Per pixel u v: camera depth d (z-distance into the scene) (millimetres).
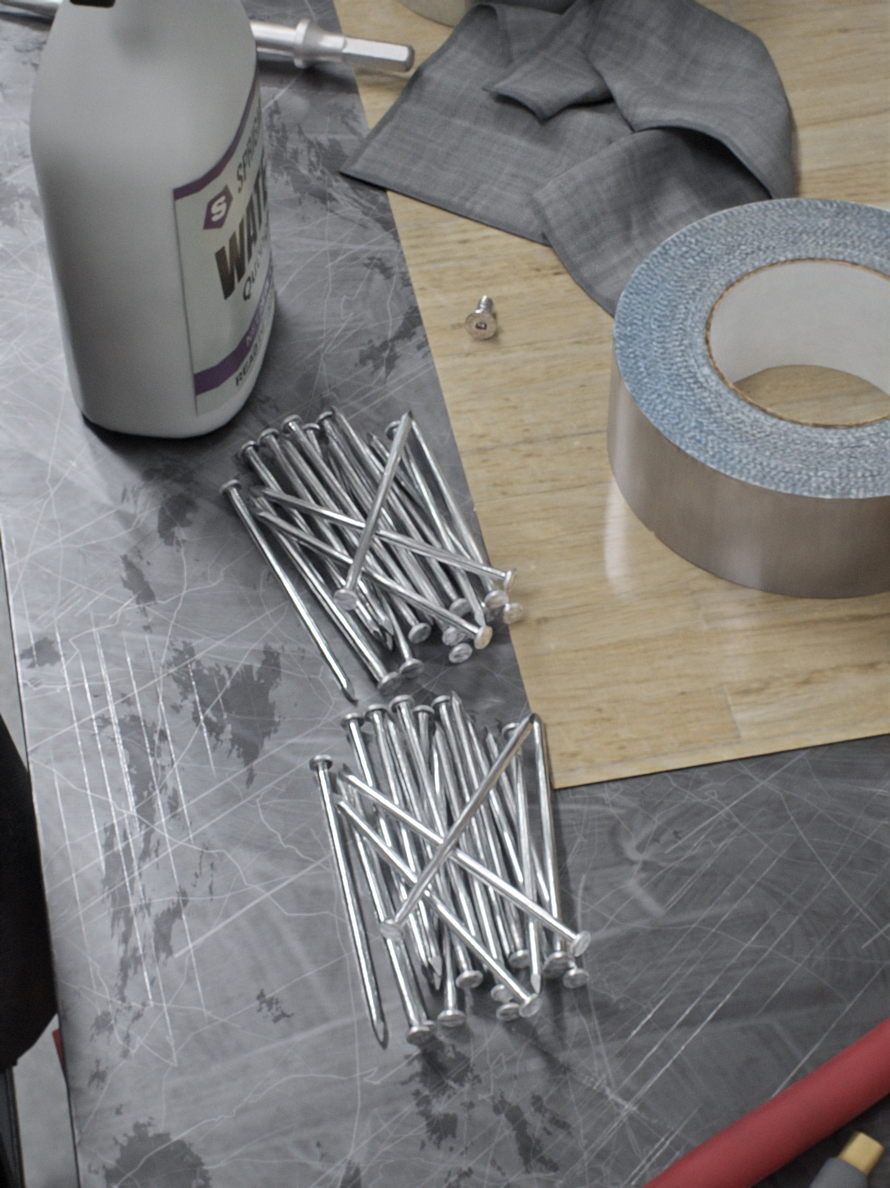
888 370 909
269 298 918
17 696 1963
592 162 962
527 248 965
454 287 952
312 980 766
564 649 844
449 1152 731
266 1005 761
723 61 1013
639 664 840
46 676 839
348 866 786
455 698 818
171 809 805
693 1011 759
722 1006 760
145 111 798
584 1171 727
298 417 892
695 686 834
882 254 889
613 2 1021
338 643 847
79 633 850
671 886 787
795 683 835
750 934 776
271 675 839
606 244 958
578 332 937
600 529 877
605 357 929
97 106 799
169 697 833
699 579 863
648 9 1014
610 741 820
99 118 800
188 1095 742
